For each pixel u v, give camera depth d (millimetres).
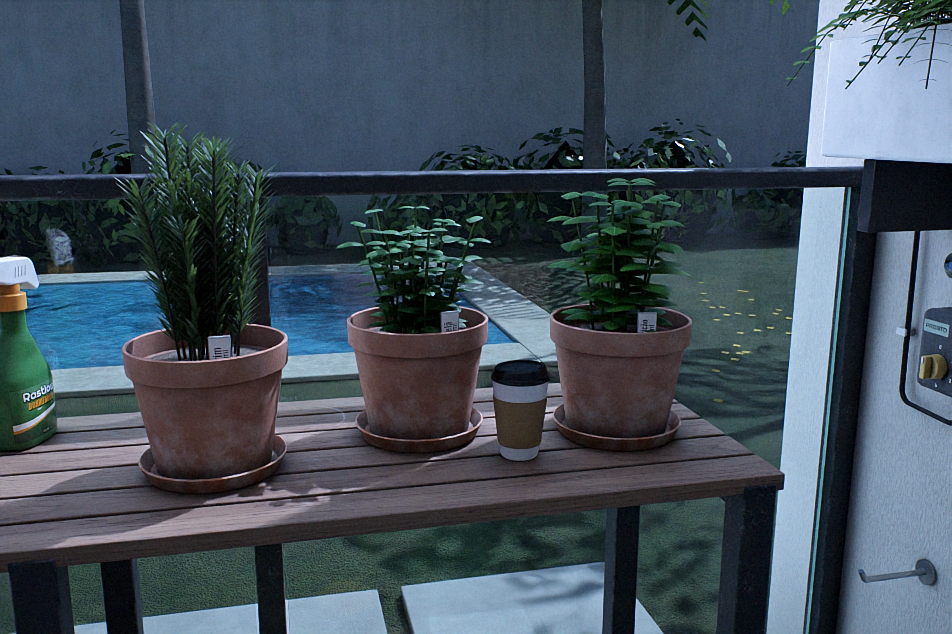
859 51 1127
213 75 8215
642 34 9110
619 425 985
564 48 8948
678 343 967
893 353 1332
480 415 1052
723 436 1035
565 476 915
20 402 973
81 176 1066
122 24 7177
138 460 958
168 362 825
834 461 1429
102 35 7923
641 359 955
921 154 1028
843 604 1484
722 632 976
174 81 8147
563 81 9020
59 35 7841
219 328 870
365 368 982
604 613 1346
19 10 7725
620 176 1226
